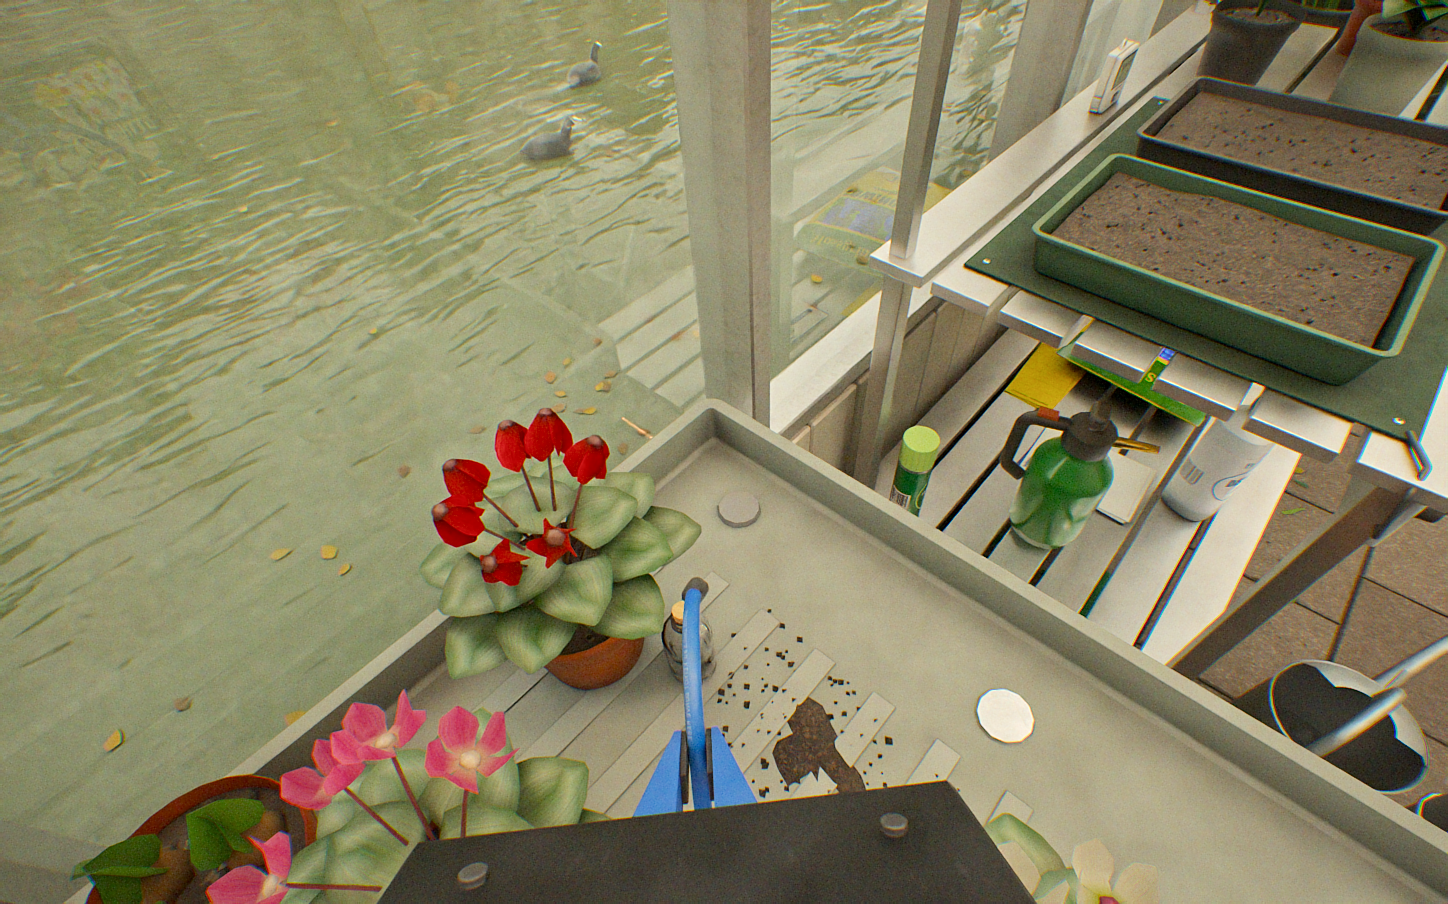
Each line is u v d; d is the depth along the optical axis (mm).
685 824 156
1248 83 1074
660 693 569
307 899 349
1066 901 331
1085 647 548
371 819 353
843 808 157
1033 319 753
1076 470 1038
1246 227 774
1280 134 922
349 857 343
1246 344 692
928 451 1057
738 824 154
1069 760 525
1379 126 913
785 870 137
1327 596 1430
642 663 584
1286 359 676
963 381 1440
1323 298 688
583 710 560
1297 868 476
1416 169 845
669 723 551
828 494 664
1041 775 519
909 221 794
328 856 344
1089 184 831
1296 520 1552
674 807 194
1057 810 503
